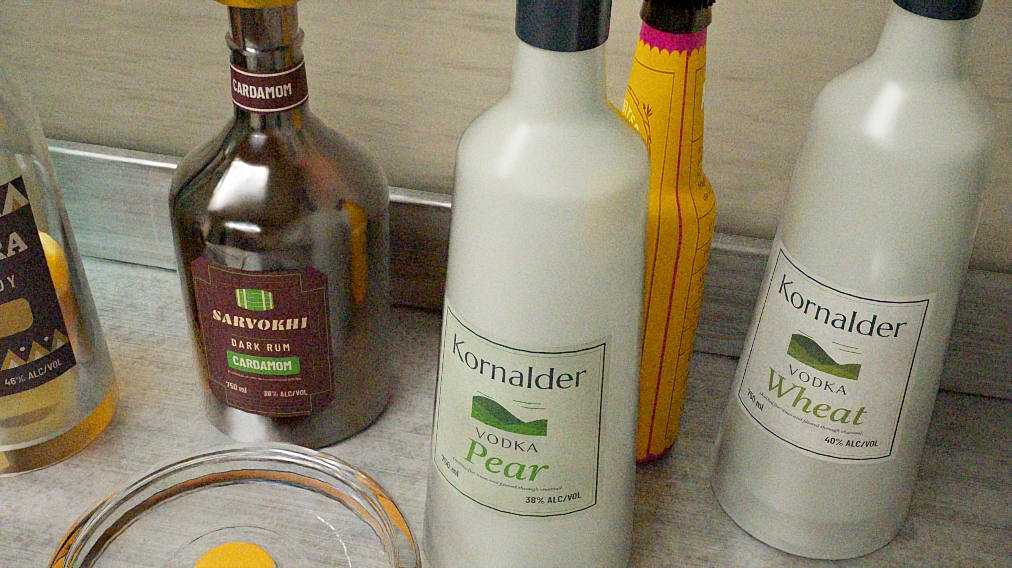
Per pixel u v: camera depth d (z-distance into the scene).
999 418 0.583
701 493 0.535
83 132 0.634
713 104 0.549
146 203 0.633
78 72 0.612
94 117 0.627
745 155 0.561
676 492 0.535
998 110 0.523
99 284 0.646
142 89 0.610
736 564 0.503
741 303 0.592
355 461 0.544
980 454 0.562
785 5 0.515
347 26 0.565
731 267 0.581
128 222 0.644
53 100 0.626
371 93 0.584
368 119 0.593
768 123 0.549
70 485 0.526
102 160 0.623
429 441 0.556
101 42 0.599
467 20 0.550
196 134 0.620
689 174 0.467
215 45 0.586
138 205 0.635
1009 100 0.519
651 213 0.467
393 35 0.563
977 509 0.533
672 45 0.436
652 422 0.531
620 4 0.530
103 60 0.605
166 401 0.572
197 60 0.593
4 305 0.482
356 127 0.597
